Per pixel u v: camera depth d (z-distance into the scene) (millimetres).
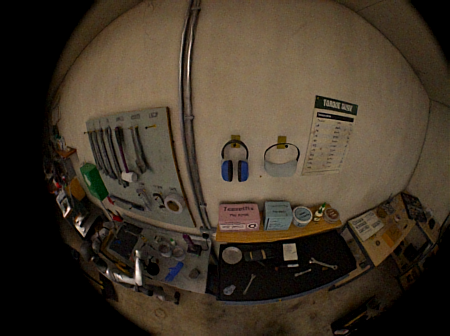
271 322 431
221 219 556
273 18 372
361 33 371
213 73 451
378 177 777
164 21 318
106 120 415
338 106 530
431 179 519
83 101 337
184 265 575
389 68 439
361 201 862
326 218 636
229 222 557
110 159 501
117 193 605
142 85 423
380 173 762
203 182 631
